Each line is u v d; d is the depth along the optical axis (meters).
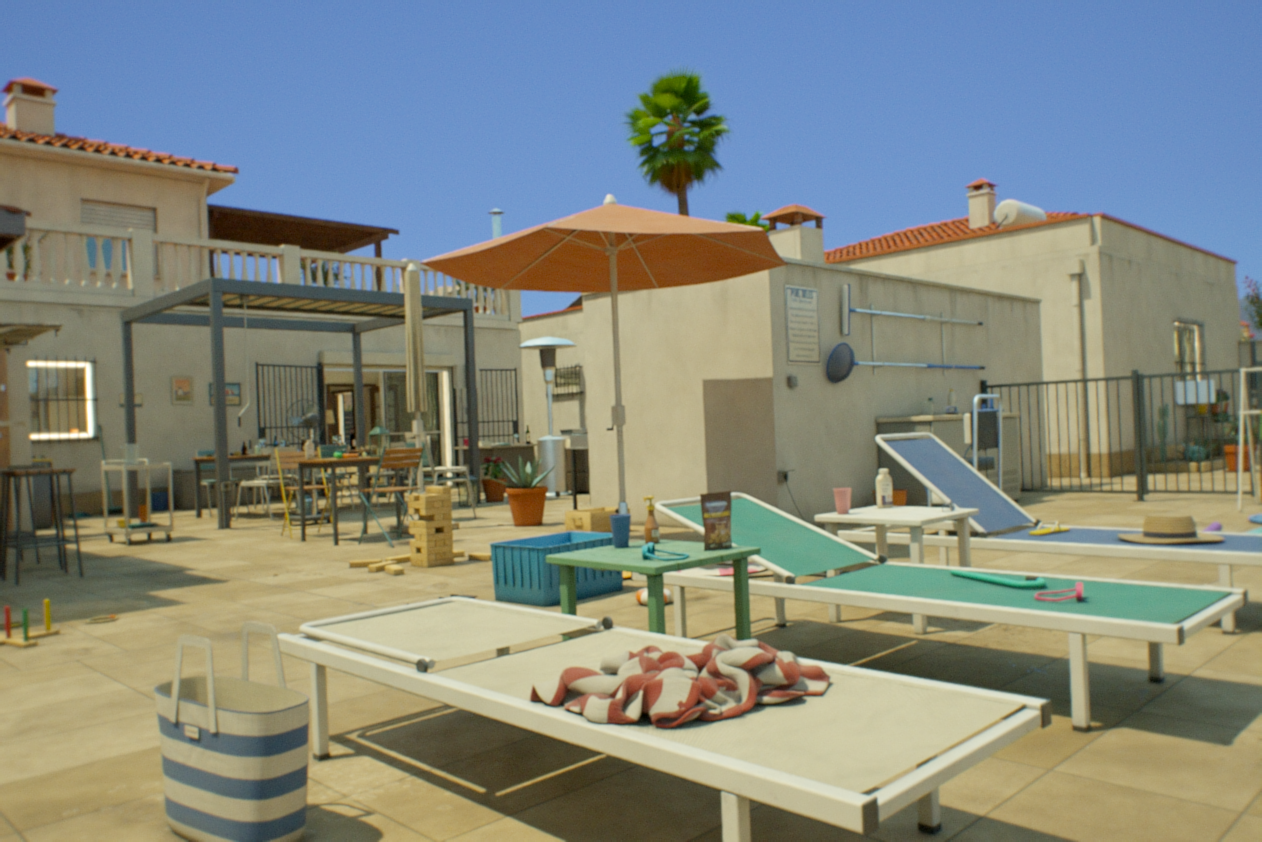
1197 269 15.277
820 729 1.721
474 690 2.057
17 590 6.077
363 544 7.964
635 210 6.368
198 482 11.726
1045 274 12.721
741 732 1.721
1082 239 12.373
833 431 8.062
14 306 12.513
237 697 2.242
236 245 14.587
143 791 2.397
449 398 17.172
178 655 2.086
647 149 31.242
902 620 4.069
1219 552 3.585
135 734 2.882
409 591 5.392
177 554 7.784
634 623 4.237
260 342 14.799
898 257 14.261
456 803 2.234
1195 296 15.151
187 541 8.846
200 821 2.037
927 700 1.865
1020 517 4.648
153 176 16.617
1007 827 1.981
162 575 6.516
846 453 8.190
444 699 2.121
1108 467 12.221
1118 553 3.838
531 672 2.214
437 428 17.175
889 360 8.737
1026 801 2.110
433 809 2.203
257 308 11.706
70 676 3.668
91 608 5.254
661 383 8.358
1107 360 12.341
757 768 1.519
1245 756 2.327
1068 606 2.724
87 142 16.839
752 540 3.585
